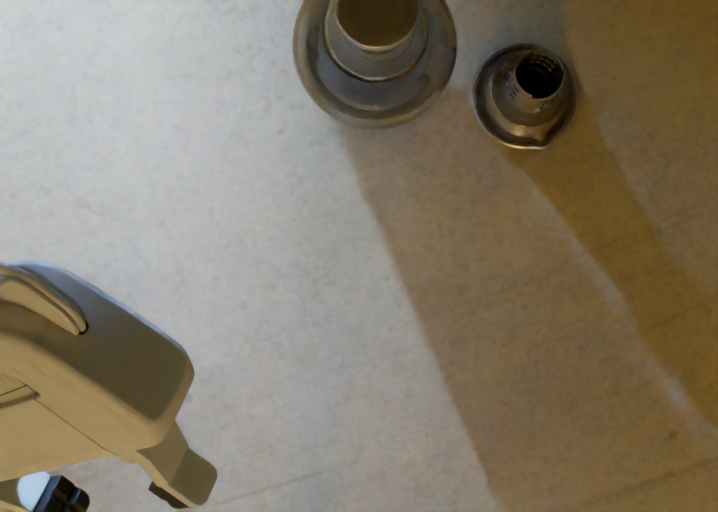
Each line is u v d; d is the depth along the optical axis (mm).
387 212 862
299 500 858
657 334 861
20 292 618
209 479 704
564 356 860
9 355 627
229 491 858
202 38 865
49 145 863
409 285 861
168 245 862
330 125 864
